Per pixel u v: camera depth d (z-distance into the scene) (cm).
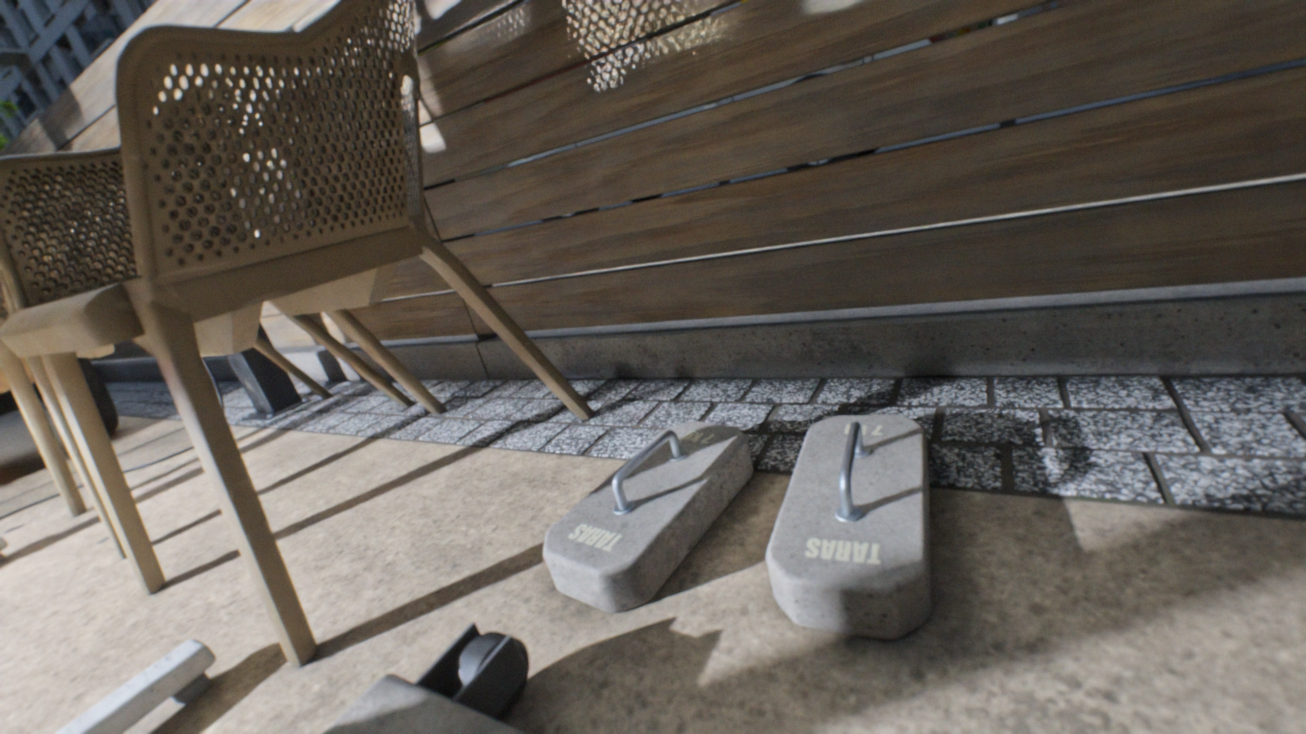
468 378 152.3
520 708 50.8
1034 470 64.6
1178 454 61.9
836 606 48.9
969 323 85.8
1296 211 64.8
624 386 120.4
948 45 73.2
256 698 59.5
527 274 126.8
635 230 108.2
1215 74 63.1
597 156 105.0
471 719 41.3
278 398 165.0
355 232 69.8
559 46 99.1
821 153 86.3
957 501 63.2
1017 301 86.3
